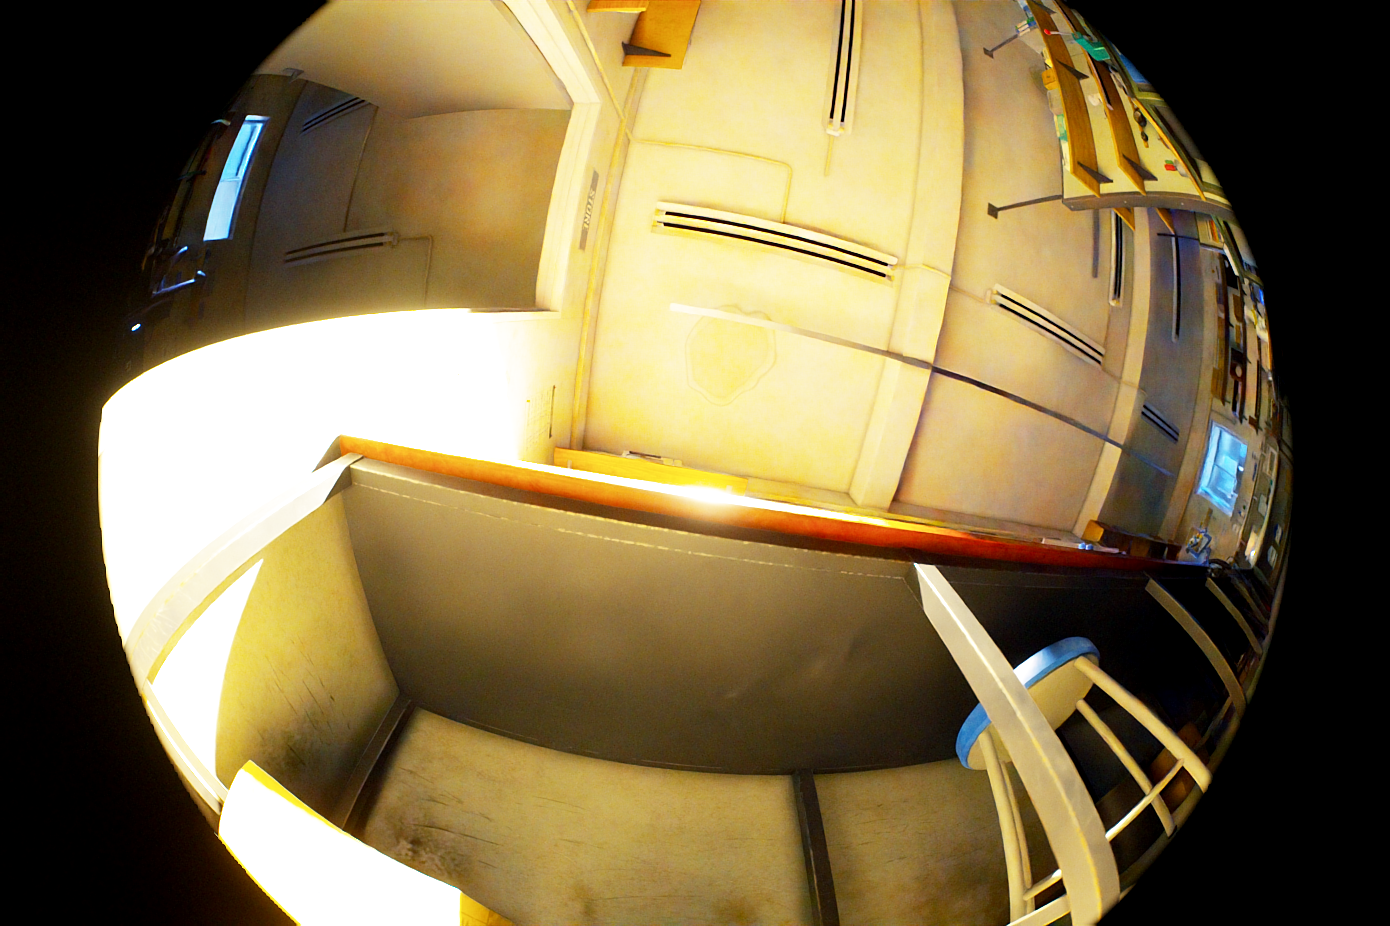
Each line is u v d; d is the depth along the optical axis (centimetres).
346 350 54.1
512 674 68.6
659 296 236.8
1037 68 134.3
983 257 218.3
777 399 259.3
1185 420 247.7
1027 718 28.6
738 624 62.8
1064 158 104.5
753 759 77.9
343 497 55.7
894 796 77.7
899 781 82.1
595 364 251.7
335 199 193.4
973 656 39.7
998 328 236.0
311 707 45.5
